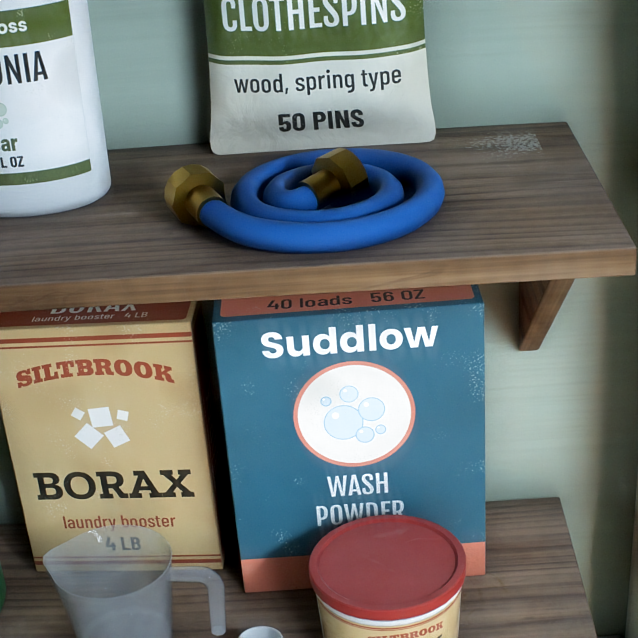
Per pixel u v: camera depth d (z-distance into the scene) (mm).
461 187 854
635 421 1091
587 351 1060
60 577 1060
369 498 990
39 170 839
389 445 970
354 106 917
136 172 926
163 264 770
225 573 1054
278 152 944
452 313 922
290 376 940
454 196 840
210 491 1023
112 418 996
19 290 760
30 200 848
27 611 1020
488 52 949
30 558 1087
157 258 779
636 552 1128
